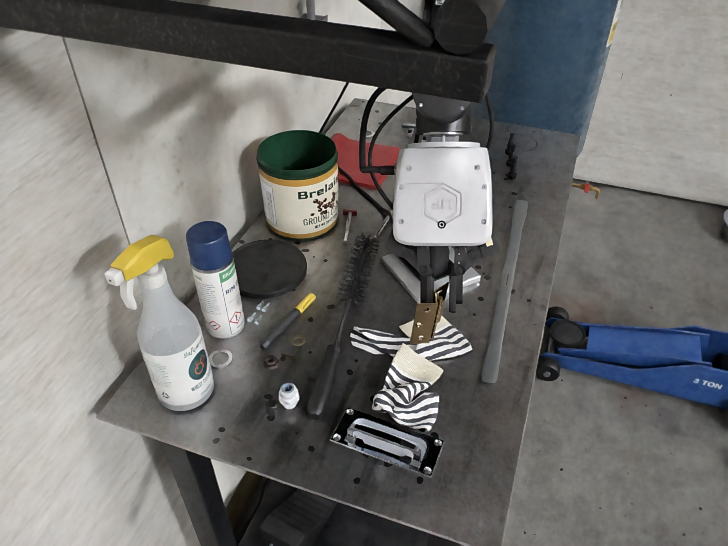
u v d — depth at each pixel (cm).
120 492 107.9
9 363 77.1
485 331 104.0
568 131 218.2
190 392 89.3
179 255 108.6
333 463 85.5
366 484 83.1
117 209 89.9
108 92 82.7
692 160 267.6
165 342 82.3
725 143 258.4
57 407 87.4
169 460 104.0
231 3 106.0
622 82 257.1
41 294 79.5
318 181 113.9
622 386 202.4
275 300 109.4
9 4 48.3
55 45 72.6
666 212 273.9
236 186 122.7
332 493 82.2
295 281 111.4
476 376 96.8
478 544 77.1
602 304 230.7
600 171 285.2
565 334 205.5
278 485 154.4
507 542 163.9
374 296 110.2
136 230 95.3
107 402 98.3
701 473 179.0
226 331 101.4
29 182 73.6
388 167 64.6
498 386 95.4
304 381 96.1
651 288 237.3
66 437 90.7
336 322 105.5
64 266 82.3
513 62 201.7
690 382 190.2
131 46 46.9
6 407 78.3
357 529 146.1
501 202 131.8
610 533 165.8
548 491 174.8
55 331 83.5
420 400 90.1
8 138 69.4
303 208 116.6
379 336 101.5
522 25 193.4
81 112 78.9
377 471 84.6
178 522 132.2
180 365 85.1
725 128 254.7
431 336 67.6
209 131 108.7
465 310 107.7
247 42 43.2
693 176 271.9
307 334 103.4
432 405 90.6
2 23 49.8
